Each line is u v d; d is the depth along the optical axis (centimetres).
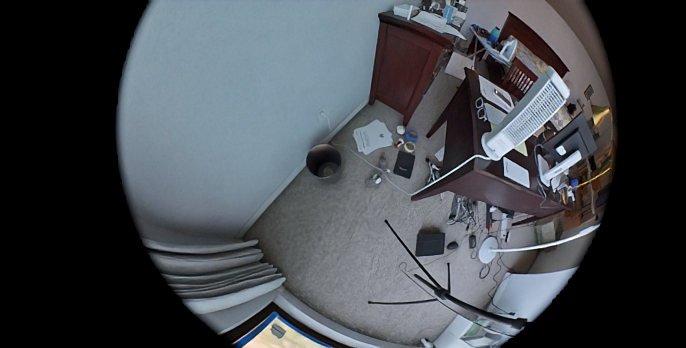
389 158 120.4
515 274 43.0
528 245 65.0
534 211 49.8
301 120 80.6
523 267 50.1
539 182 35.8
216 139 37.6
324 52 66.5
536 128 24.5
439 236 83.0
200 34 17.3
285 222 83.9
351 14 63.8
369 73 120.9
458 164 59.1
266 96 51.9
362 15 70.6
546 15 89.3
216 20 19.4
